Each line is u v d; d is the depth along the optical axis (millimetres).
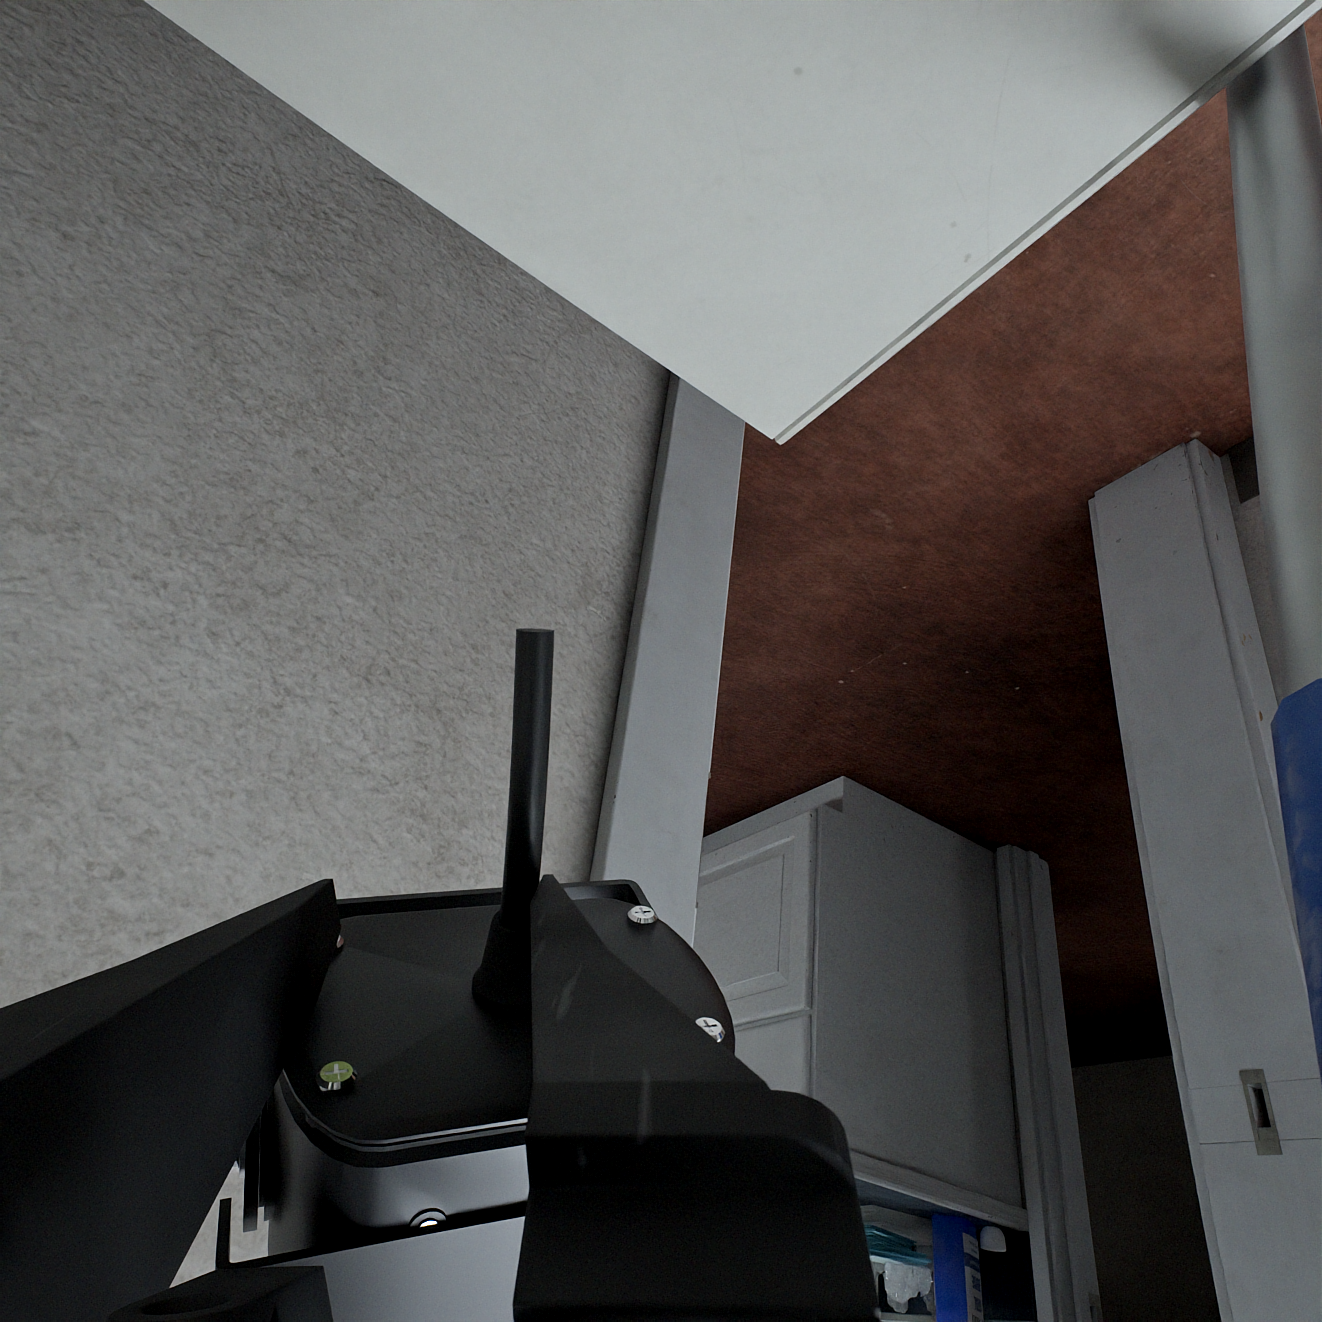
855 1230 93
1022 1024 2515
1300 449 242
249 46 389
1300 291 278
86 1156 119
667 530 843
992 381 1574
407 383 766
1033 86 367
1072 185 392
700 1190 97
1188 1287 3313
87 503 595
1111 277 1422
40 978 496
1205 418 1589
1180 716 1431
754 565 1974
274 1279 99
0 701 531
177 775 565
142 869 537
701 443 914
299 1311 99
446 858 636
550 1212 95
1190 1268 3327
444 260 839
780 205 410
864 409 1643
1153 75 361
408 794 637
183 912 540
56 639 557
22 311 619
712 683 805
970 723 2321
